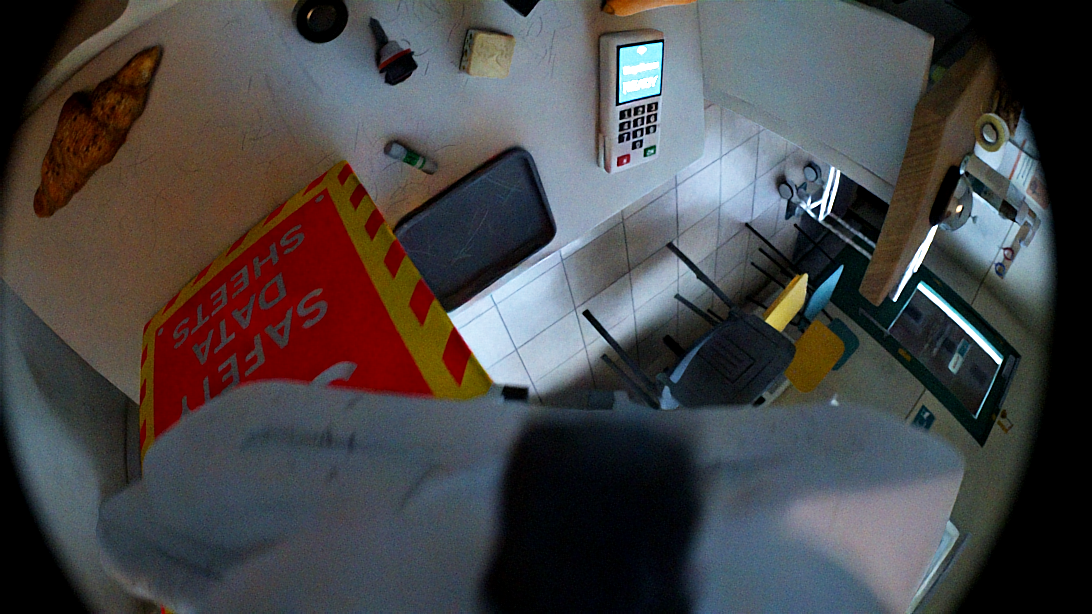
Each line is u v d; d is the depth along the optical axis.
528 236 0.560
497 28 0.389
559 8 0.404
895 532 0.059
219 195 0.342
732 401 1.569
